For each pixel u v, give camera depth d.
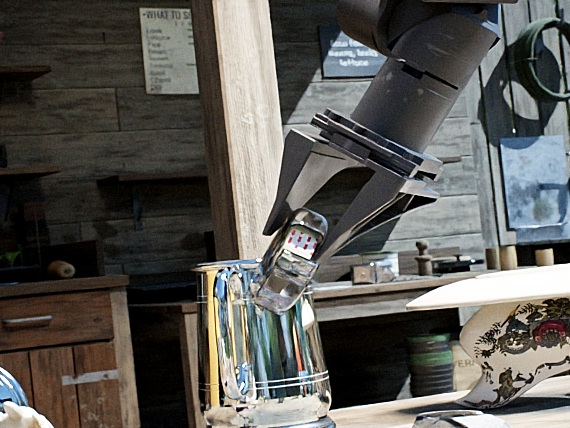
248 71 1.961
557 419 1.021
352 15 1.009
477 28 0.941
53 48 4.301
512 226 5.129
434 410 1.135
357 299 3.936
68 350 3.607
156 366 4.377
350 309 3.923
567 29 5.215
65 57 4.317
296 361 1.015
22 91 4.247
